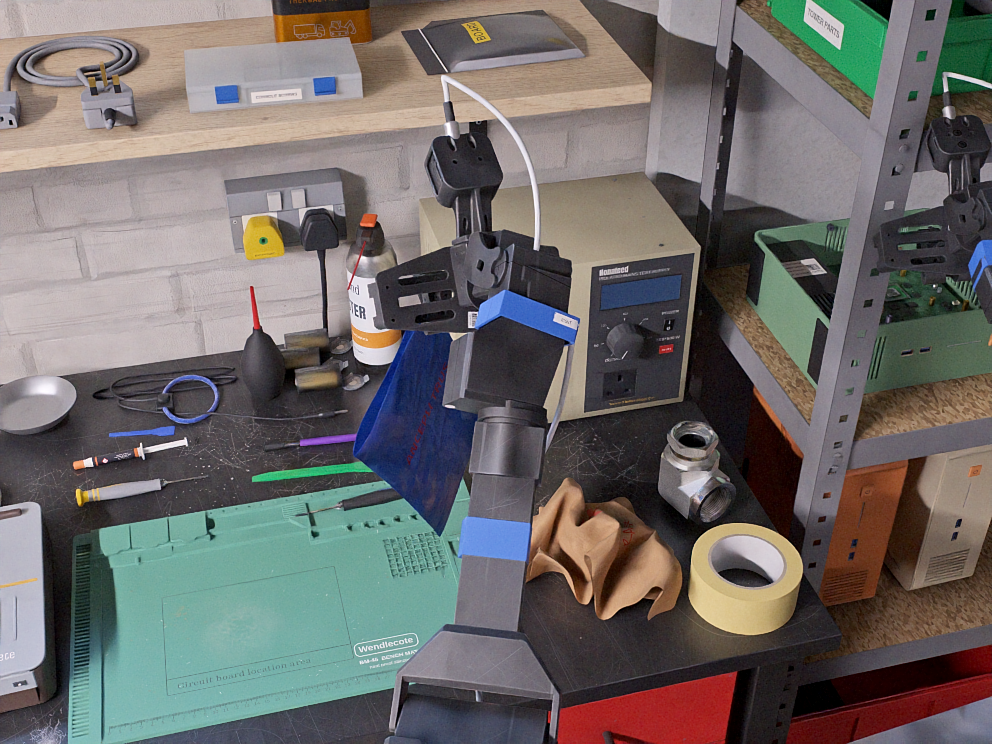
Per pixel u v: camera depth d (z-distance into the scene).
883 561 1.775
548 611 1.320
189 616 1.309
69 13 1.410
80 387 1.634
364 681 1.240
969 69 1.229
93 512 1.441
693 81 1.590
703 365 1.803
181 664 1.257
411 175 1.643
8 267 1.570
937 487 1.609
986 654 1.928
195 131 1.216
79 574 1.354
